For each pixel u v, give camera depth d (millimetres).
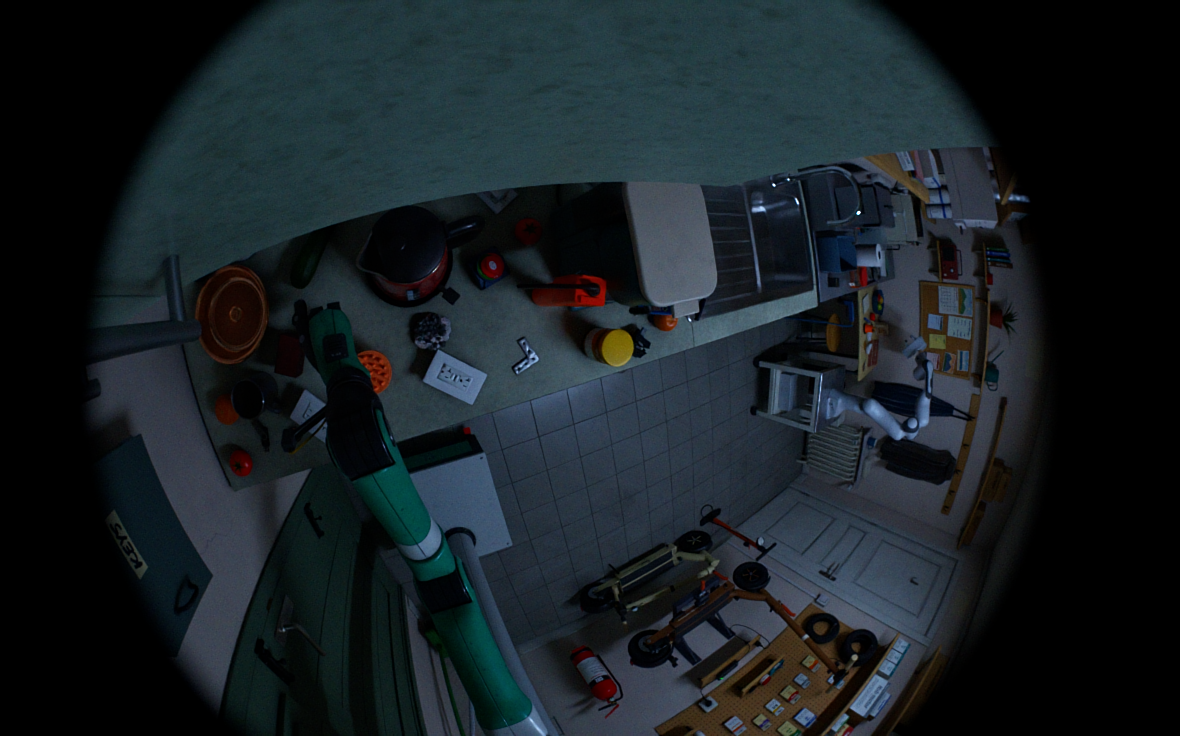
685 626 1670
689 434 2290
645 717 1351
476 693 430
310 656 543
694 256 549
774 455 2840
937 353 1635
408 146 93
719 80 76
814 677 1206
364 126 70
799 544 2331
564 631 2113
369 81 51
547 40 55
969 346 1354
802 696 1124
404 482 403
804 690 1156
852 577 1781
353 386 372
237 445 533
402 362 679
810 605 1729
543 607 2058
